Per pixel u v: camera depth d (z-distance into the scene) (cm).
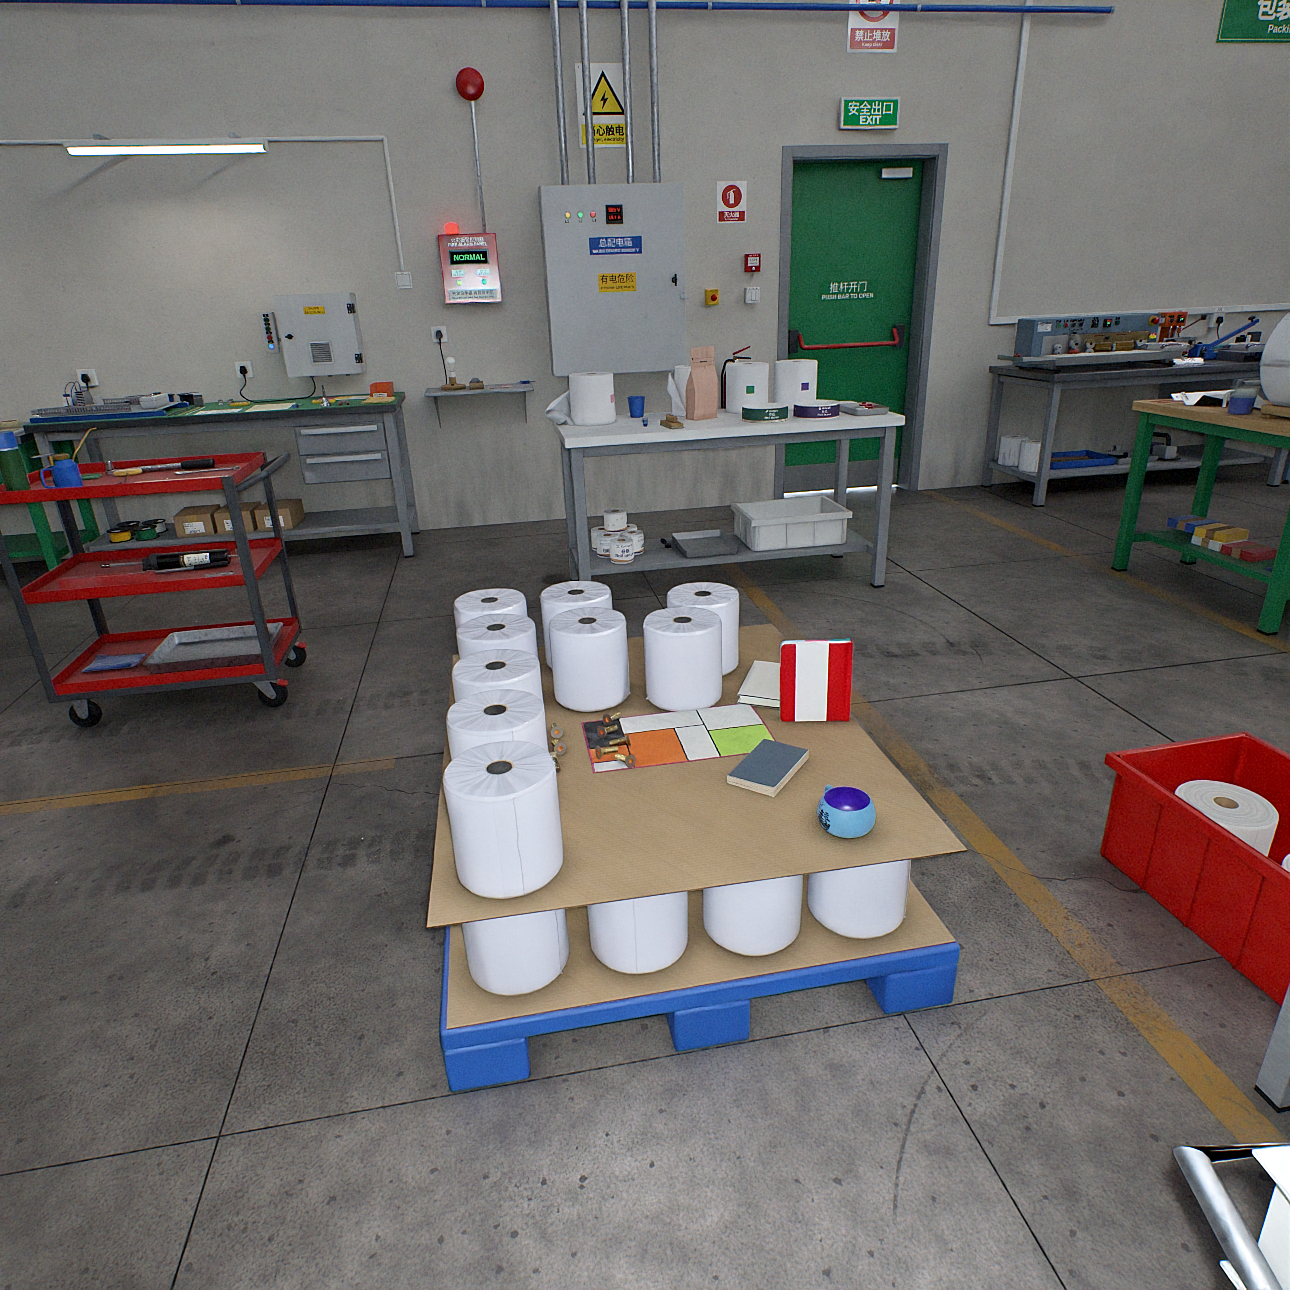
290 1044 166.7
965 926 189.9
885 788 175.5
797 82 477.9
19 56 413.8
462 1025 150.2
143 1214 136.4
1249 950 171.4
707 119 476.9
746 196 495.1
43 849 230.6
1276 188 549.7
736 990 157.6
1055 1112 147.0
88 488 264.4
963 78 492.3
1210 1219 63.2
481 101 454.6
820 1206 133.6
